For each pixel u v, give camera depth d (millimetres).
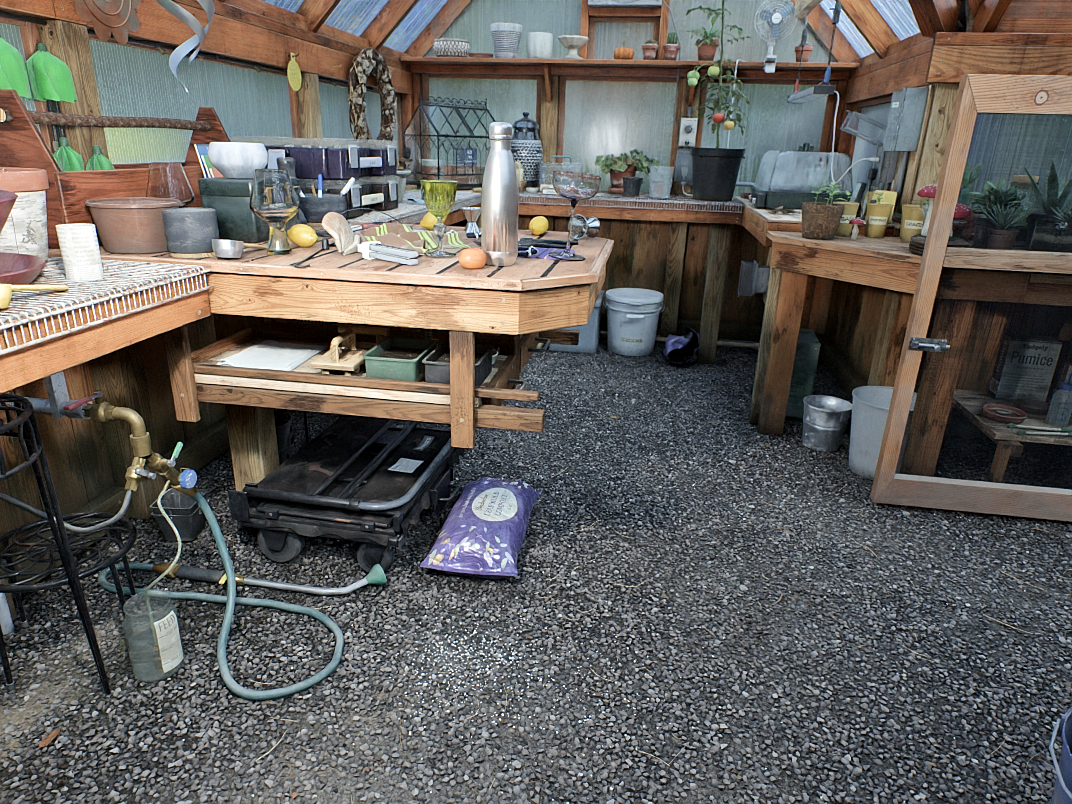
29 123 1328
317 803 1153
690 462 2452
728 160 3226
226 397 1462
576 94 3707
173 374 1442
